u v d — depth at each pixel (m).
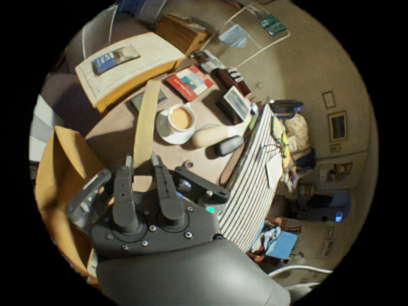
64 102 0.344
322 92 0.748
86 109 0.575
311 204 2.226
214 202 0.083
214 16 0.703
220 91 0.482
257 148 0.482
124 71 0.250
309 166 1.364
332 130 0.937
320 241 0.831
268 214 1.956
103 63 0.182
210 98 0.440
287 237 1.108
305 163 1.404
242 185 0.396
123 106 0.256
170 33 0.926
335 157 1.094
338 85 0.407
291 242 0.993
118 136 0.246
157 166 0.100
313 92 0.880
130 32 0.719
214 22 0.818
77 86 0.438
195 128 0.383
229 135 0.469
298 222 1.825
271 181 0.517
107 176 0.065
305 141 1.242
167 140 0.309
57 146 0.071
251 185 0.428
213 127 0.380
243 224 0.384
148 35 0.290
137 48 0.268
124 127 0.257
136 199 0.058
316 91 0.827
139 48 0.273
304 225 1.605
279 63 0.948
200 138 0.344
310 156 1.313
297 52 0.610
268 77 1.243
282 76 1.080
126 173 0.076
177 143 0.324
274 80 1.218
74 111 0.475
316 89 0.805
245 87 0.540
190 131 0.356
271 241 1.027
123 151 0.251
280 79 1.140
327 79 0.531
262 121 0.555
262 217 0.469
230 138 0.419
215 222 0.058
